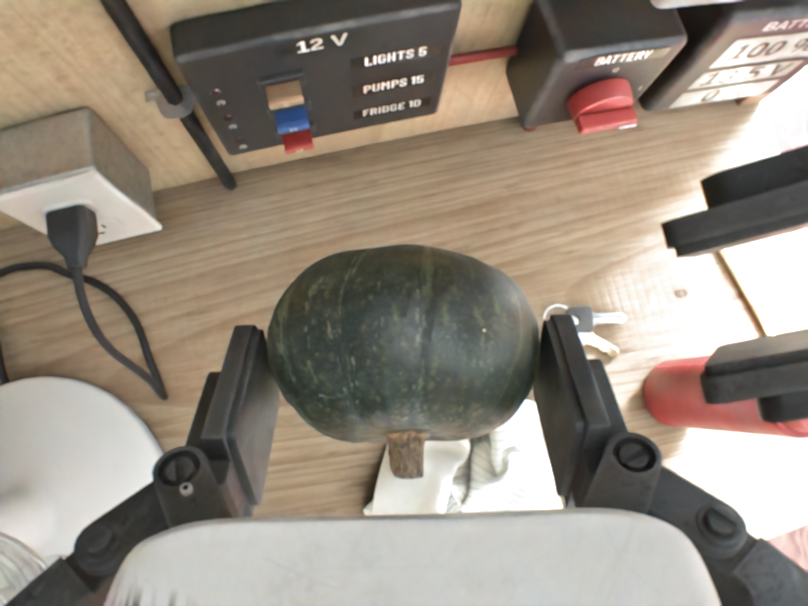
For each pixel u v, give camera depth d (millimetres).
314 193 488
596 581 86
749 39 344
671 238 106
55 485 404
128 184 380
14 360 453
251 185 487
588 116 364
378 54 318
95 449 421
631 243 494
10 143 325
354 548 92
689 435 469
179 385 456
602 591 85
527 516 95
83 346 458
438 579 87
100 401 436
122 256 472
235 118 349
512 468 424
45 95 311
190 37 281
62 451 415
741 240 99
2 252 467
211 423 129
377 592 86
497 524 95
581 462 130
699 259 495
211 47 281
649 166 508
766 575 105
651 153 510
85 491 409
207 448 128
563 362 142
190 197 483
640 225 498
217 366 460
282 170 490
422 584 87
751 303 485
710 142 515
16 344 455
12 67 279
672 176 507
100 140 342
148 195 420
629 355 478
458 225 489
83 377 453
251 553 92
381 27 294
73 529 401
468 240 488
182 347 462
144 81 327
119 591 88
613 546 91
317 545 93
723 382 101
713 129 518
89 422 428
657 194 503
